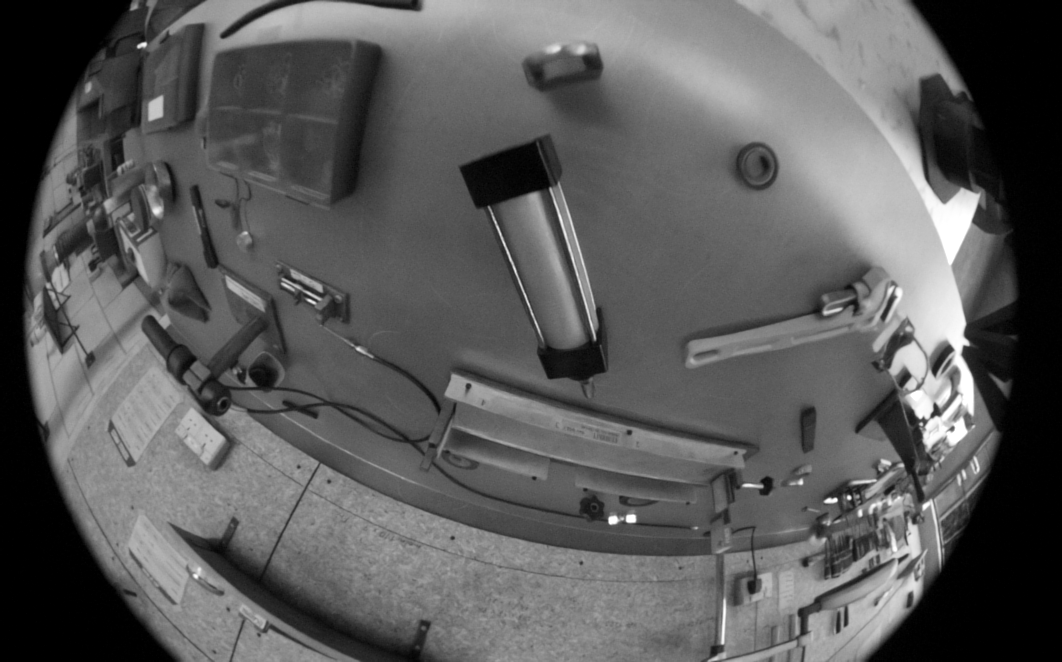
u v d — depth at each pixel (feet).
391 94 0.585
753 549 1.904
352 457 1.949
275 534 1.215
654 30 0.415
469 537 1.727
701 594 1.513
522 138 0.614
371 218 0.794
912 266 0.451
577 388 1.026
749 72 0.405
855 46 0.321
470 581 1.469
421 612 1.199
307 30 0.468
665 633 1.234
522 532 1.891
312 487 1.605
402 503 1.779
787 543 1.922
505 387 1.054
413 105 0.598
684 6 0.360
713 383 0.908
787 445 1.060
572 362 0.743
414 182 0.714
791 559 1.697
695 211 0.625
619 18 0.416
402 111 0.609
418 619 1.151
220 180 0.790
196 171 0.777
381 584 1.271
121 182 0.639
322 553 1.278
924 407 0.719
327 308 0.962
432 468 1.709
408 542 1.571
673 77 0.468
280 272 0.971
